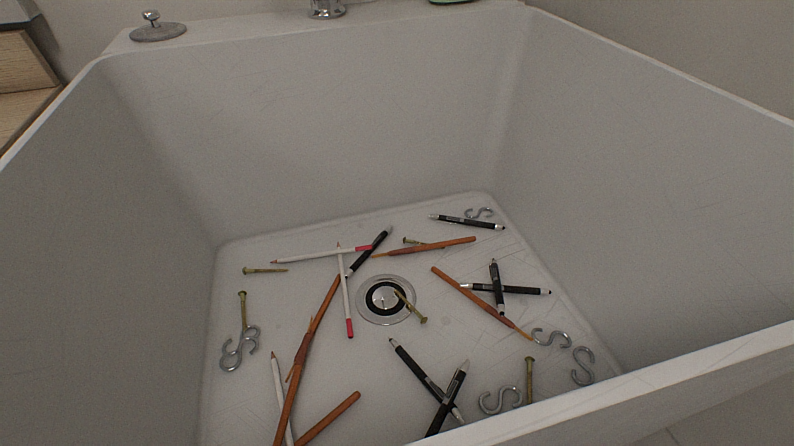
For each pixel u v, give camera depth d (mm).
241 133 508
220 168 532
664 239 358
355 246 606
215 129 495
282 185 578
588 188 443
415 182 644
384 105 537
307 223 639
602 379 435
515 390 425
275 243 618
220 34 450
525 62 519
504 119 591
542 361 454
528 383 428
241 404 429
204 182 540
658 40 417
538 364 451
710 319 327
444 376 445
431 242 607
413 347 473
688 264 338
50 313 257
